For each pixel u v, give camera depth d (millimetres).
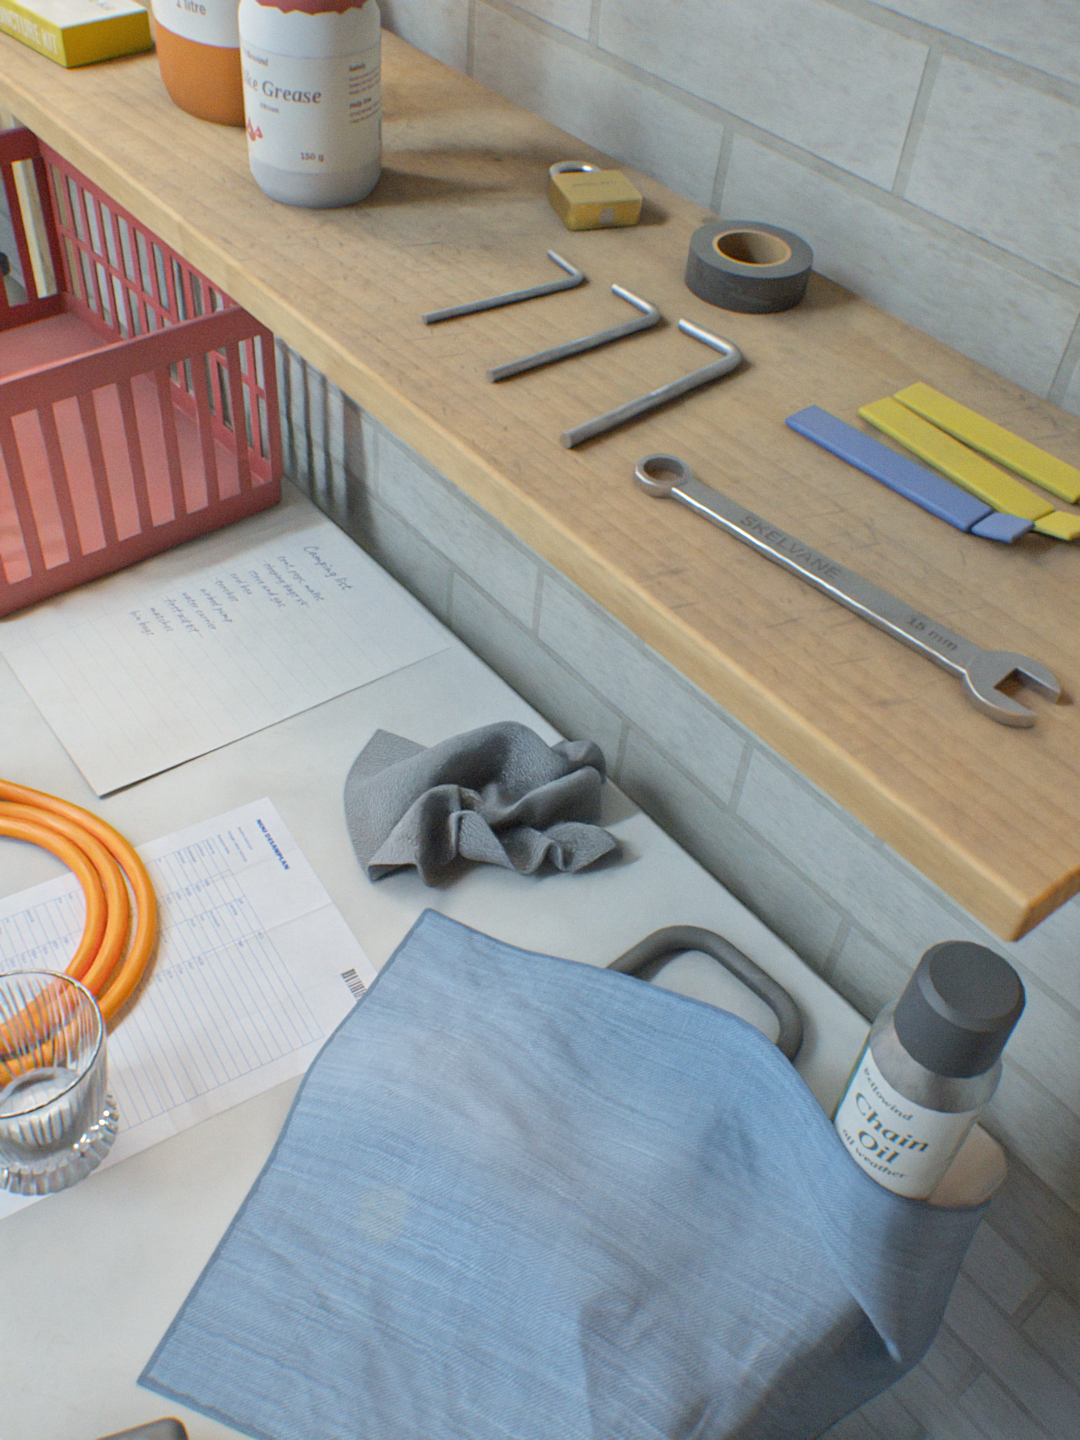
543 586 1036
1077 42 546
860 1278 727
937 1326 820
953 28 585
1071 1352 900
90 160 724
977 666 461
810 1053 836
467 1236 711
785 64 663
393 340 600
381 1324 700
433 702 1032
